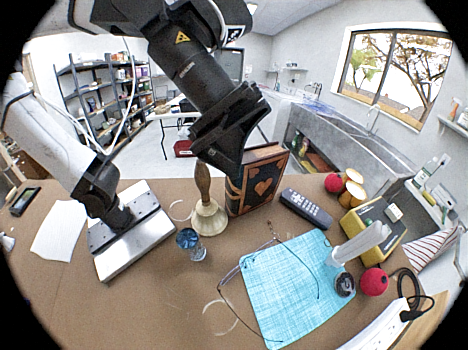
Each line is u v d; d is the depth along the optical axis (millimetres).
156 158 1894
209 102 128
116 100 1654
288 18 1726
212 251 224
